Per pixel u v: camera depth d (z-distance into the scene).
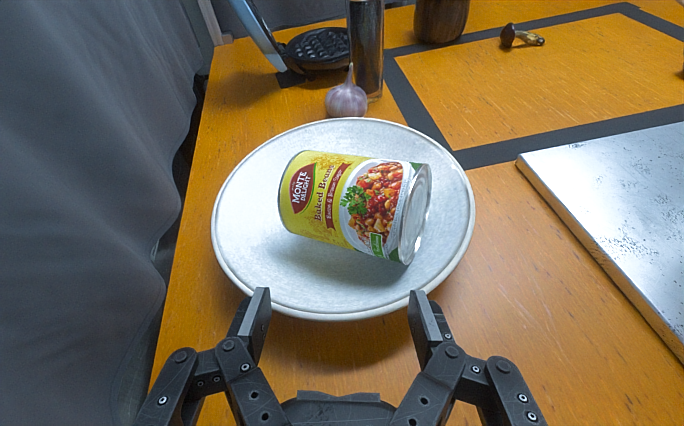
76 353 0.203
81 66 0.249
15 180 0.167
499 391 0.113
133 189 0.284
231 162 0.392
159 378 0.120
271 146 0.335
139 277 0.252
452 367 0.122
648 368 0.202
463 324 0.234
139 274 0.252
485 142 0.357
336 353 0.232
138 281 0.250
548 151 0.316
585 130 0.349
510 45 0.475
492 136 0.362
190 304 0.273
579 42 0.472
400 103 0.427
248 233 0.281
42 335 0.182
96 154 0.248
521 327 0.228
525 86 0.417
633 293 0.224
